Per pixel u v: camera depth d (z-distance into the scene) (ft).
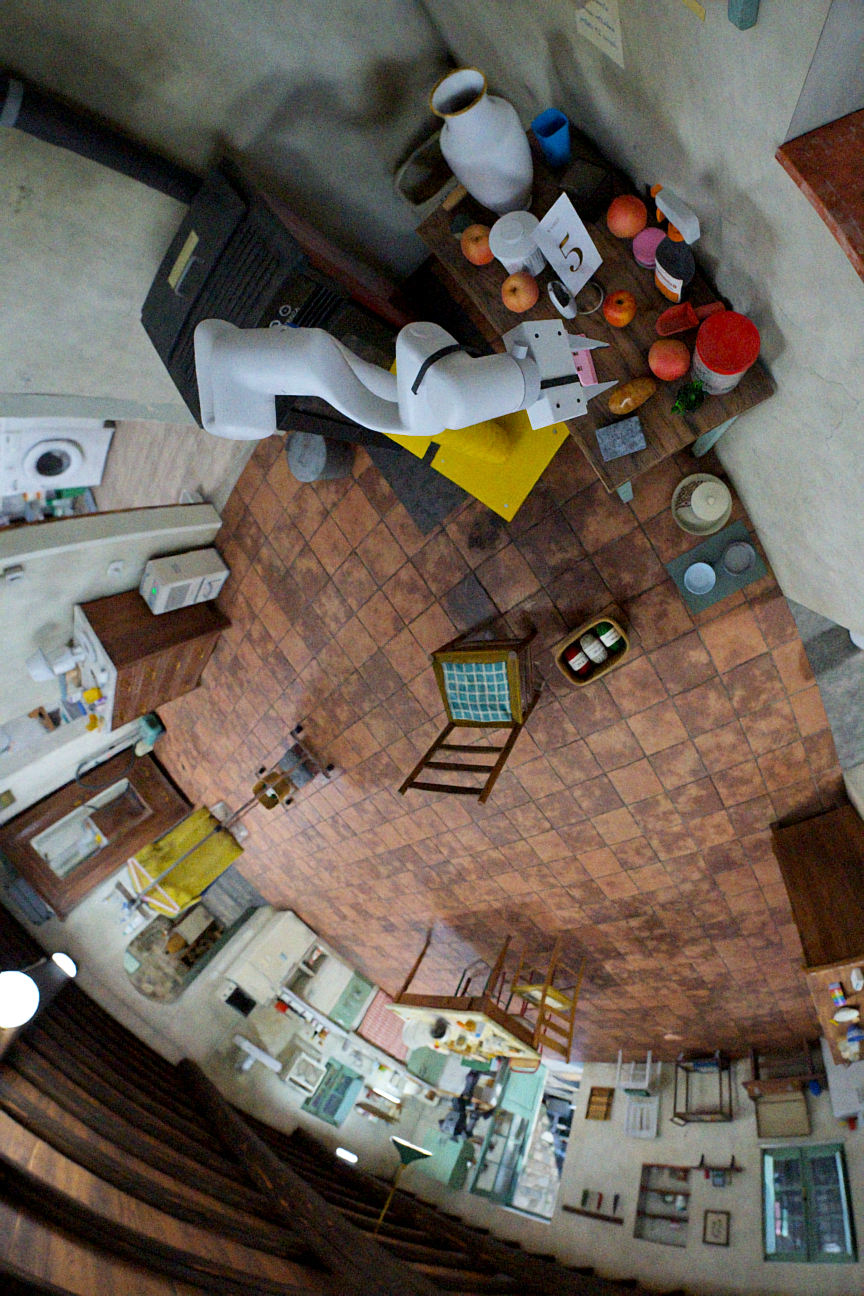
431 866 9.430
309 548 6.121
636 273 1.699
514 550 5.278
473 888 9.382
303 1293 1.793
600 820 7.158
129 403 2.724
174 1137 3.824
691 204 1.194
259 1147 4.977
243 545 6.466
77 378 2.008
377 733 7.712
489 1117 12.707
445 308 3.821
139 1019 8.856
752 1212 6.504
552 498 4.810
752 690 5.249
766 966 8.077
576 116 1.124
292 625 7.053
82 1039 4.656
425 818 8.553
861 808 4.852
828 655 4.690
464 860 8.902
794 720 5.259
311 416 3.049
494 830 8.087
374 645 6.702
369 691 7.244
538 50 0.747
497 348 3.995
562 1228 8.381
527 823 7.712
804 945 4.117
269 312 1.754
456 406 1.155
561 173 1.414
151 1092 5.210
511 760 7.057
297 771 8.339
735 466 3.617
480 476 4.841
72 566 4.052
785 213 0.820
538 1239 8.254
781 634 4.770
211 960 13.229
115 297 1.672
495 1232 8.919
